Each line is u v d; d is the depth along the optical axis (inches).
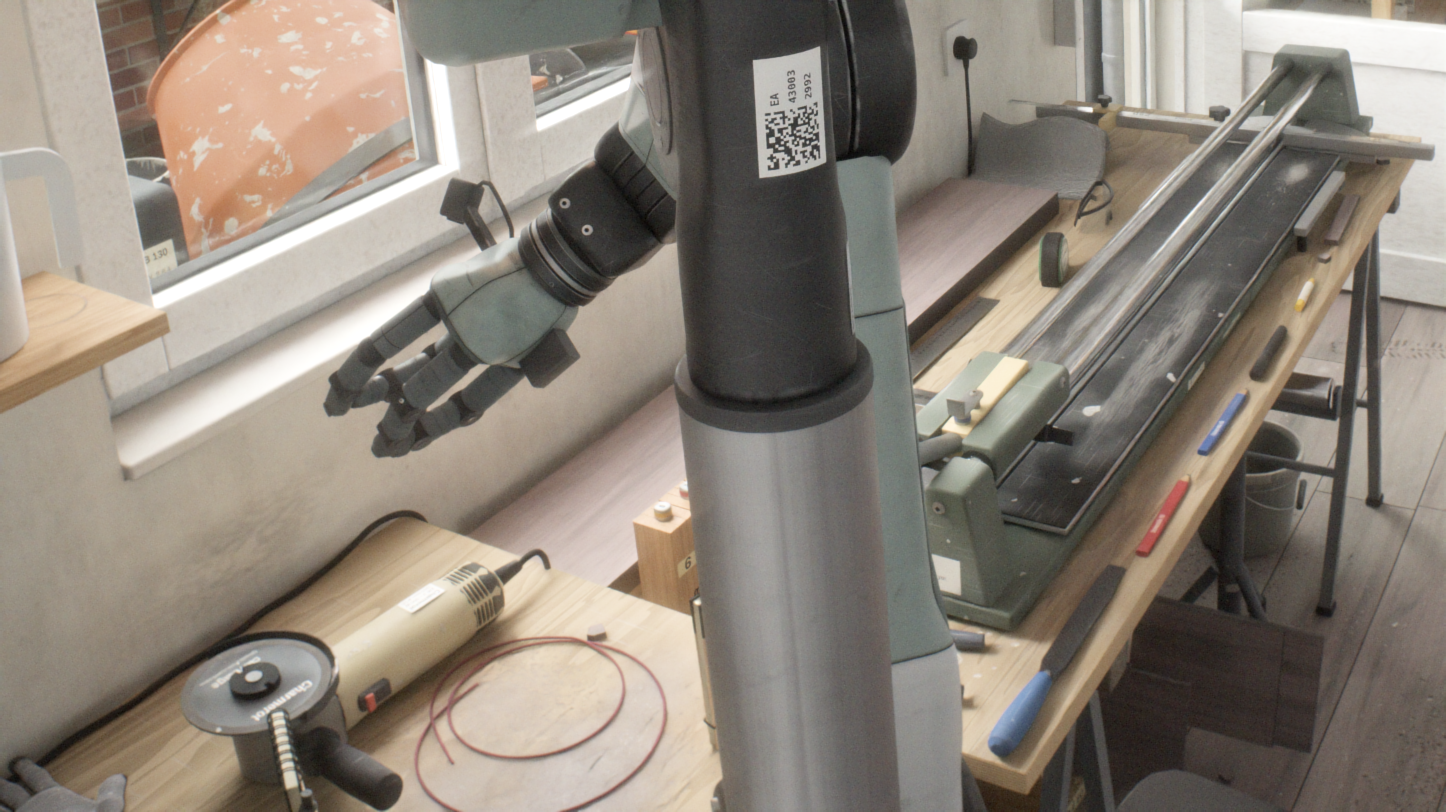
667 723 49.25
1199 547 111.89
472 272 34.80
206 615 55.02
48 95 51.36
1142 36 160.33
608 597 56.37
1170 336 77.79
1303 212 93.30
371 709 48.83
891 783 16.76
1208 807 24.97
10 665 47.89
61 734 49.60
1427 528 111.11
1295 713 87.88
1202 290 82.68
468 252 68.93
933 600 24.60
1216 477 67.80
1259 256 86.30
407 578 58.11
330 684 46.50
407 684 51.21
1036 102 113.18
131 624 52.13
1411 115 142.90
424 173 68.73
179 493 53.85
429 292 35.35
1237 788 87.27
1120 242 80.24
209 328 57.82
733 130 14.36
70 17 51.92
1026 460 67.40
